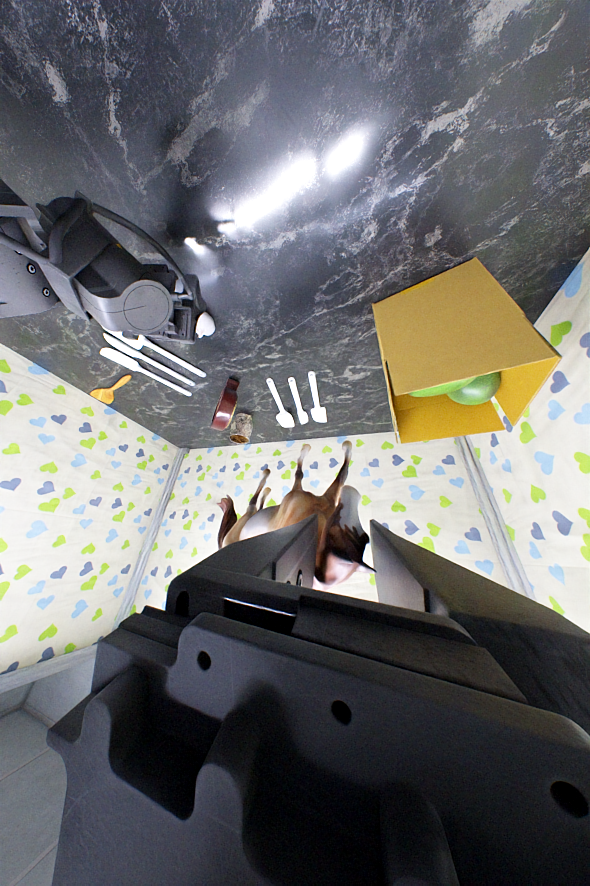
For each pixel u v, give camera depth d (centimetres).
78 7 19.7
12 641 56.4
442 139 24.0
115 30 20.5
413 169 26.0
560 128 22.7
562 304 35.1
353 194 28.3
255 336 49.0
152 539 94.0
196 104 23.5
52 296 20.4
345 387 61.0
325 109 23.0
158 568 87.0
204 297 42.3
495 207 28.1
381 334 35.2
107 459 81.9
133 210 31.8
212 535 85.5
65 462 70.0
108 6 19.6
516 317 25.1
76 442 73.2
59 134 26.3
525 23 18.5
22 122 25.8
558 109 21.8
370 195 28.2
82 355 60.0
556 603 41.5
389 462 74.7
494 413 34.6
